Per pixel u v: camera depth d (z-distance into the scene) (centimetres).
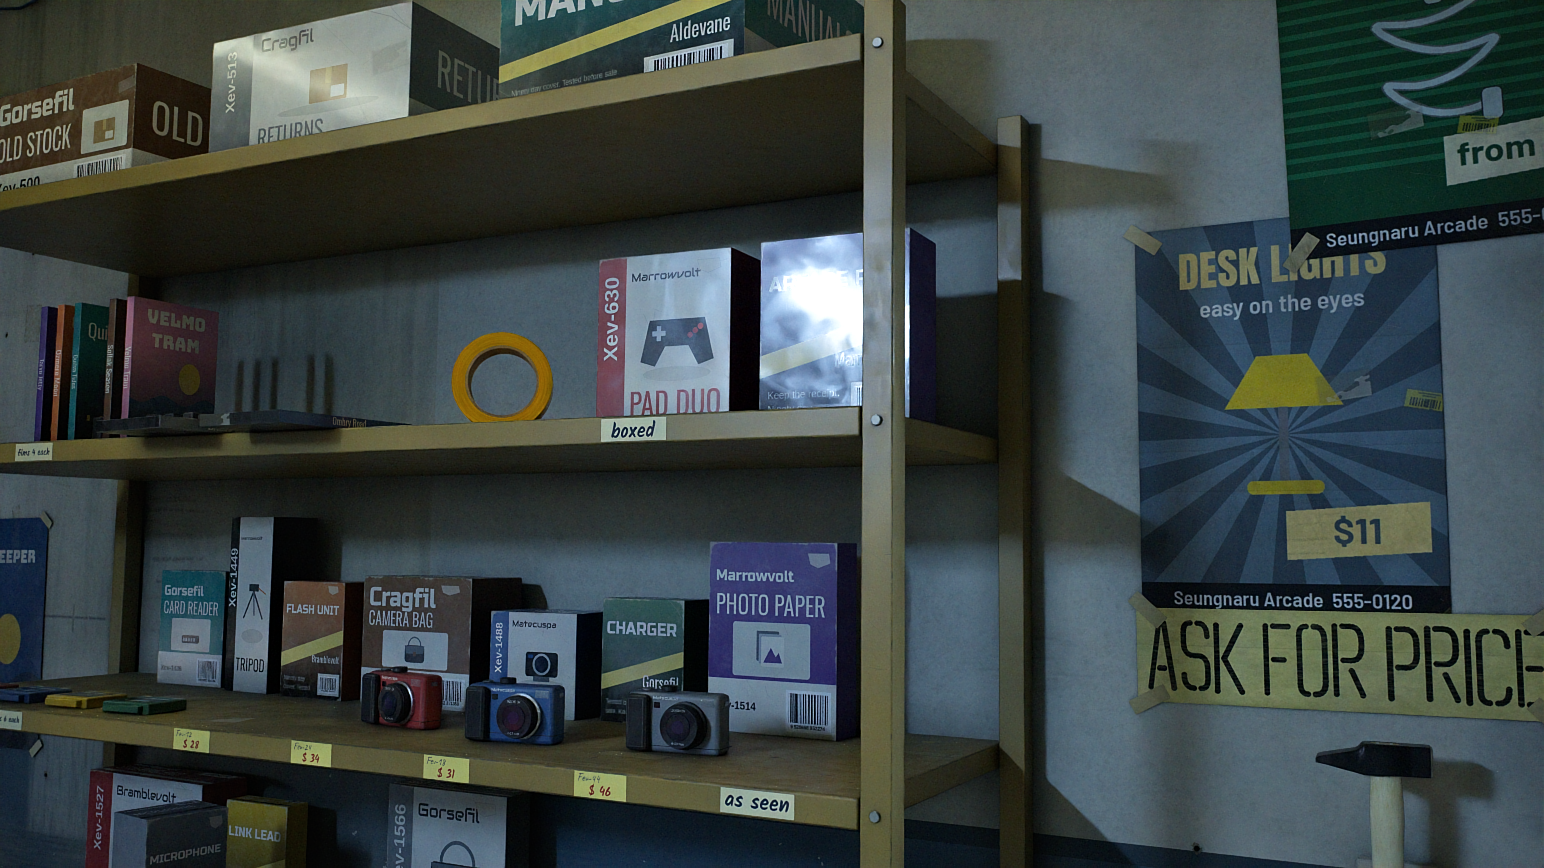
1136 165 150.3
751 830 165.9
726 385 145.1
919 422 130.8
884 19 120.4
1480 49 134.7
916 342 137.1
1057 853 148.2
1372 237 138.0
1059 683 149.6
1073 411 151.3
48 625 232.4
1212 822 140.9
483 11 197.3
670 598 165.2
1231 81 146.2
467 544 190.6
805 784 121.9
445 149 149.7
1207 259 145.7
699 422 126.0
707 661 163.6
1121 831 145.1
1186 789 142.4
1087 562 149.2
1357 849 134.3
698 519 173.1
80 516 230.8
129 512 220.1
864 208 119.8
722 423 124.9
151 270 218.4
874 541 116.8
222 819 173.8
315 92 160.8
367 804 195.3
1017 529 149.6
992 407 155.8
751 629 155.6
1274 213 142.9
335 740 145.9
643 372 149.7
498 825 173.0
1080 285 152.1
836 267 139.7
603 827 176.1
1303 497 139.1
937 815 154.9
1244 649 140.6
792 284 141.8
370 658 180.1
